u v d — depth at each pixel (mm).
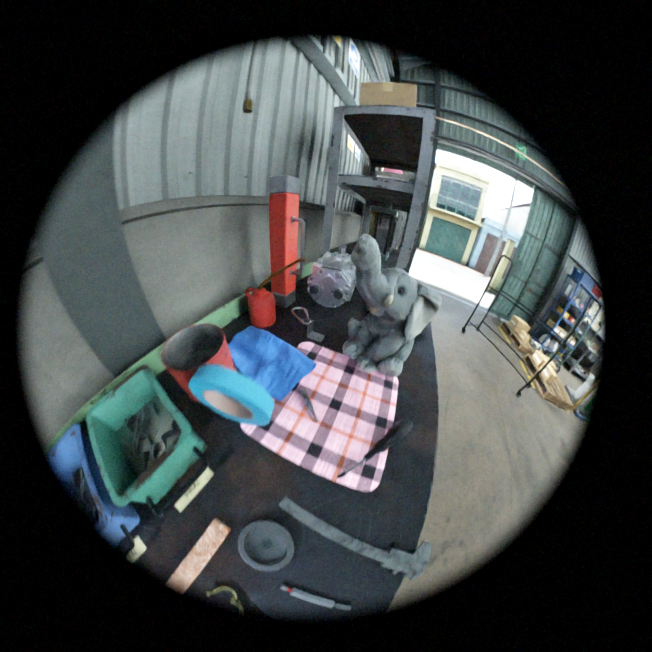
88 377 193
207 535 94
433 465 187
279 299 531
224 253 489
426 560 65
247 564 78
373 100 311
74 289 108
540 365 1117
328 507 154
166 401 179
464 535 287
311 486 178
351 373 347
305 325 469
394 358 311
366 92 290
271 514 141
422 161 380
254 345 373
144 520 78
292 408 277
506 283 2160
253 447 217
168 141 207
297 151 647
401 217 1228
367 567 78
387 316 278
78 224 80
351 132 546
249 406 188
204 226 384
